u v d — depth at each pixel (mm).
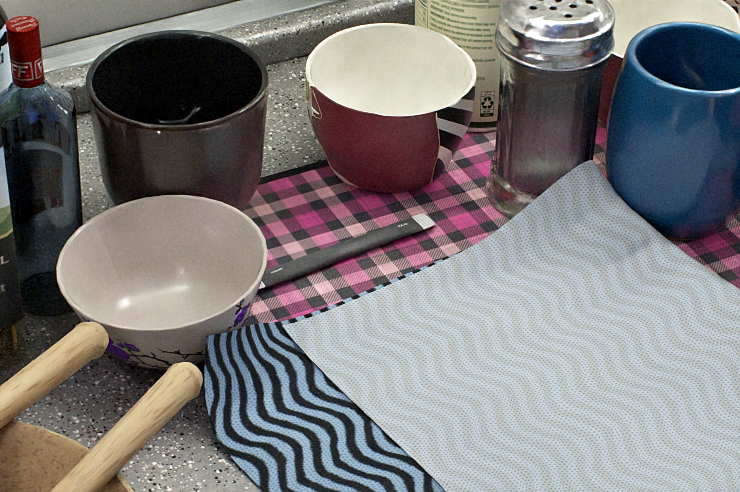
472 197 1002
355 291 937
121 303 910
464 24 1014
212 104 974
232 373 868
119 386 881
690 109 917
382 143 961
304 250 963
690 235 969
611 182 973
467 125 986
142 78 961
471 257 956
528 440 851
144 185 914
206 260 918
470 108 981
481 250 959
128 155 905
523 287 939
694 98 915
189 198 911
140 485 830
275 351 893
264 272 871
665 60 981
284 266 941
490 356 897
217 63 959
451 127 970
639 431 860
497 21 1012
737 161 937
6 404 773
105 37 1079
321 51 1002
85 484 737
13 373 887
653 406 872
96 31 1081
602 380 884
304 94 1083
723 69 979
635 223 957
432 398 872
